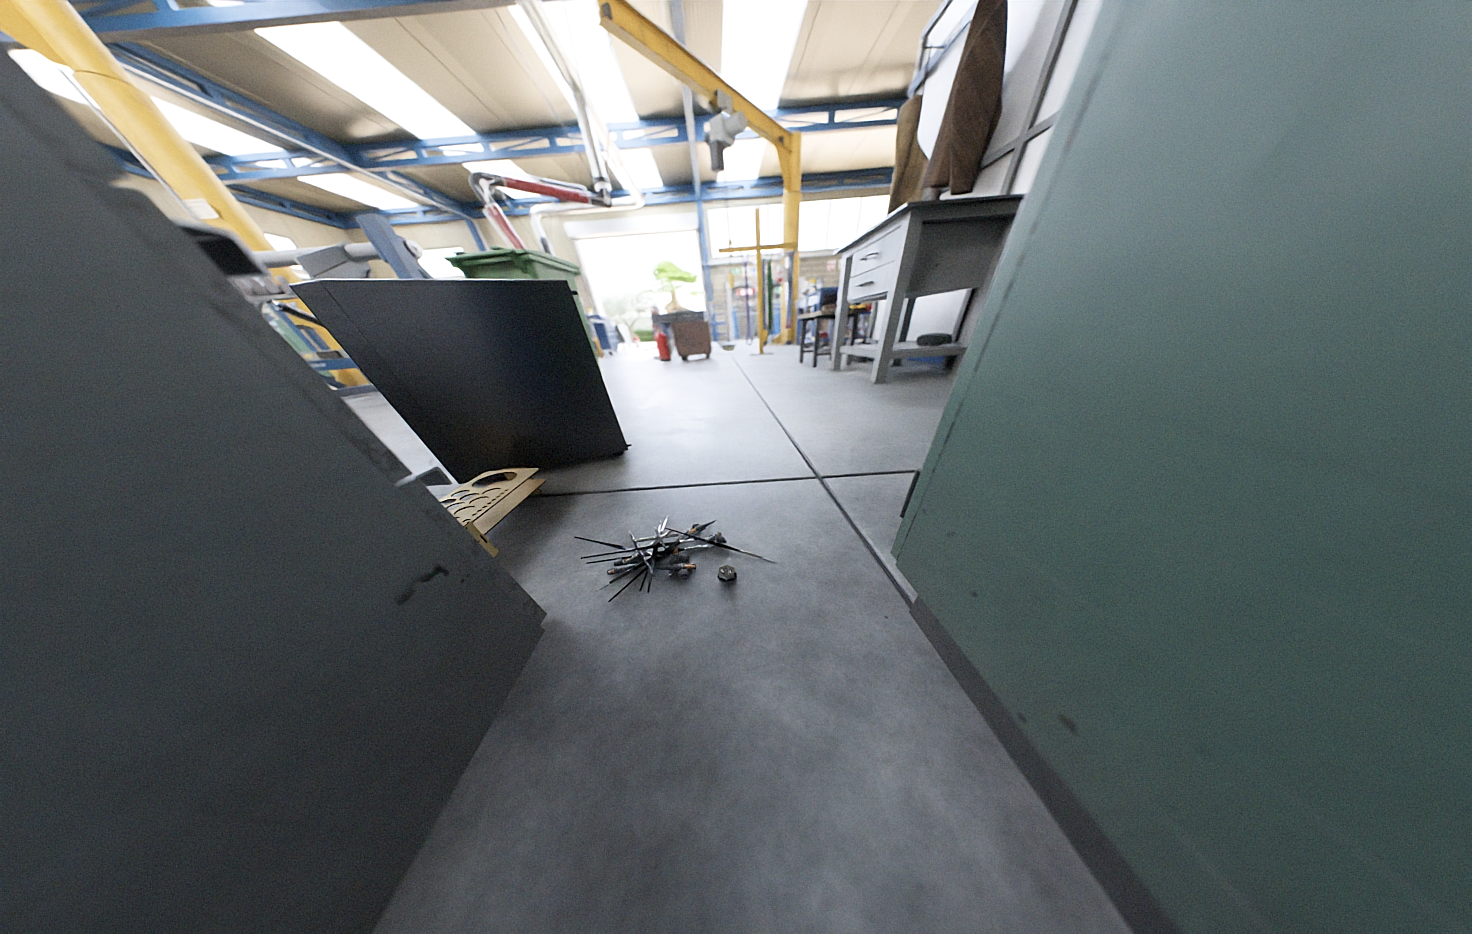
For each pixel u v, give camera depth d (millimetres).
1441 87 63
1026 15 1147
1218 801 106
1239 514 95
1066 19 1017
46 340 99
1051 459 149
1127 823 133
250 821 127
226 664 126
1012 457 169
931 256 1203
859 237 1383
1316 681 85
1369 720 79
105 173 113
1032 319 149
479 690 238
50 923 90
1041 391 149
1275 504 89
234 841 123
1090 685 143
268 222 7097
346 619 165
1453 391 65
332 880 148
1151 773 124
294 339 3985
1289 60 79
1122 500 123
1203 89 92
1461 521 66
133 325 113
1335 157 75
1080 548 141
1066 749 156
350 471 173
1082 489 137
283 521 146
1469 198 62
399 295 473
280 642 141
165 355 119
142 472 112
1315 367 80
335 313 454
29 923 88
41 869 90
